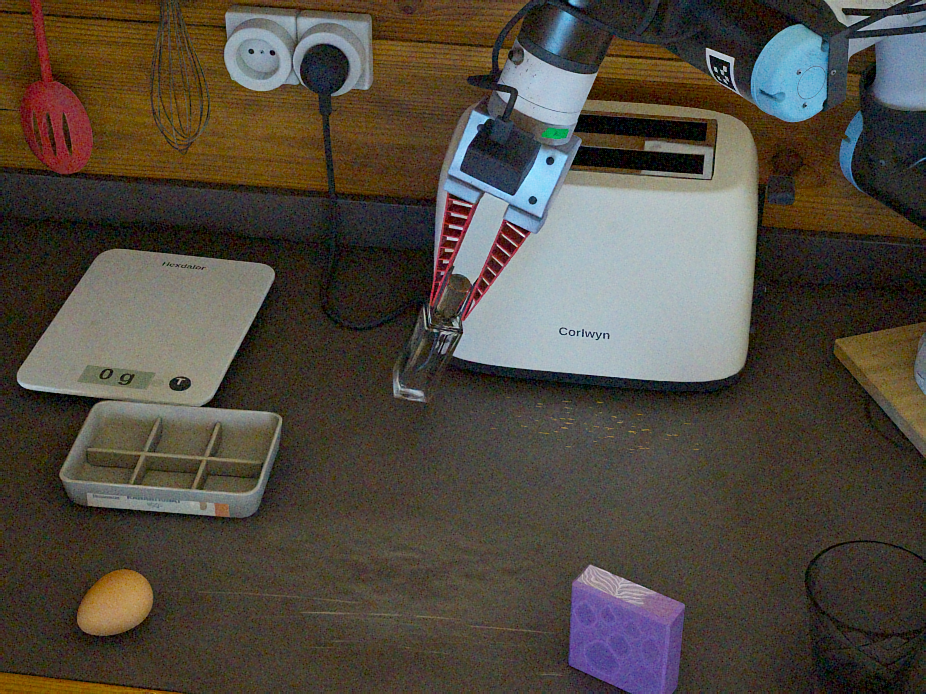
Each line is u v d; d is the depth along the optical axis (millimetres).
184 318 1577
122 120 1692
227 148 1691
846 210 1622
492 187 1287
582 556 1343
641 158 1467
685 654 1257
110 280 1629
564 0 1210
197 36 1634
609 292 1459
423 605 1299
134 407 1454
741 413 1491
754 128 1591
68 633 1276
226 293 1610
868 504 1393
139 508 1379
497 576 1325
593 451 1448
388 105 1637
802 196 1622
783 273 1653
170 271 1641
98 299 1603
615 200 1416
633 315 1467
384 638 1271
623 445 1455
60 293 1645
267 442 1449
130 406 1454
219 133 1683
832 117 1573
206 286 1620
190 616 1290
